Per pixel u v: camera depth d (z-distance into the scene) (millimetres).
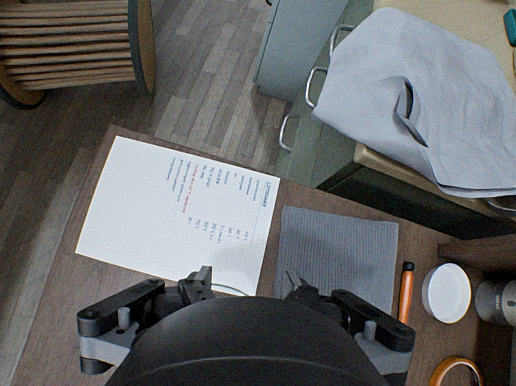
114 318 102
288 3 757
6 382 797
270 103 1244
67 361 254
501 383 343
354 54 375
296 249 325
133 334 99
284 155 938
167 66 1193
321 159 491
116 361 90
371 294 319
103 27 787
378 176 366
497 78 370
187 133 1138
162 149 327
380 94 316
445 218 433
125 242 295
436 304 348
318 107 339
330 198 355
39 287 893
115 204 302
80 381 252
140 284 136
